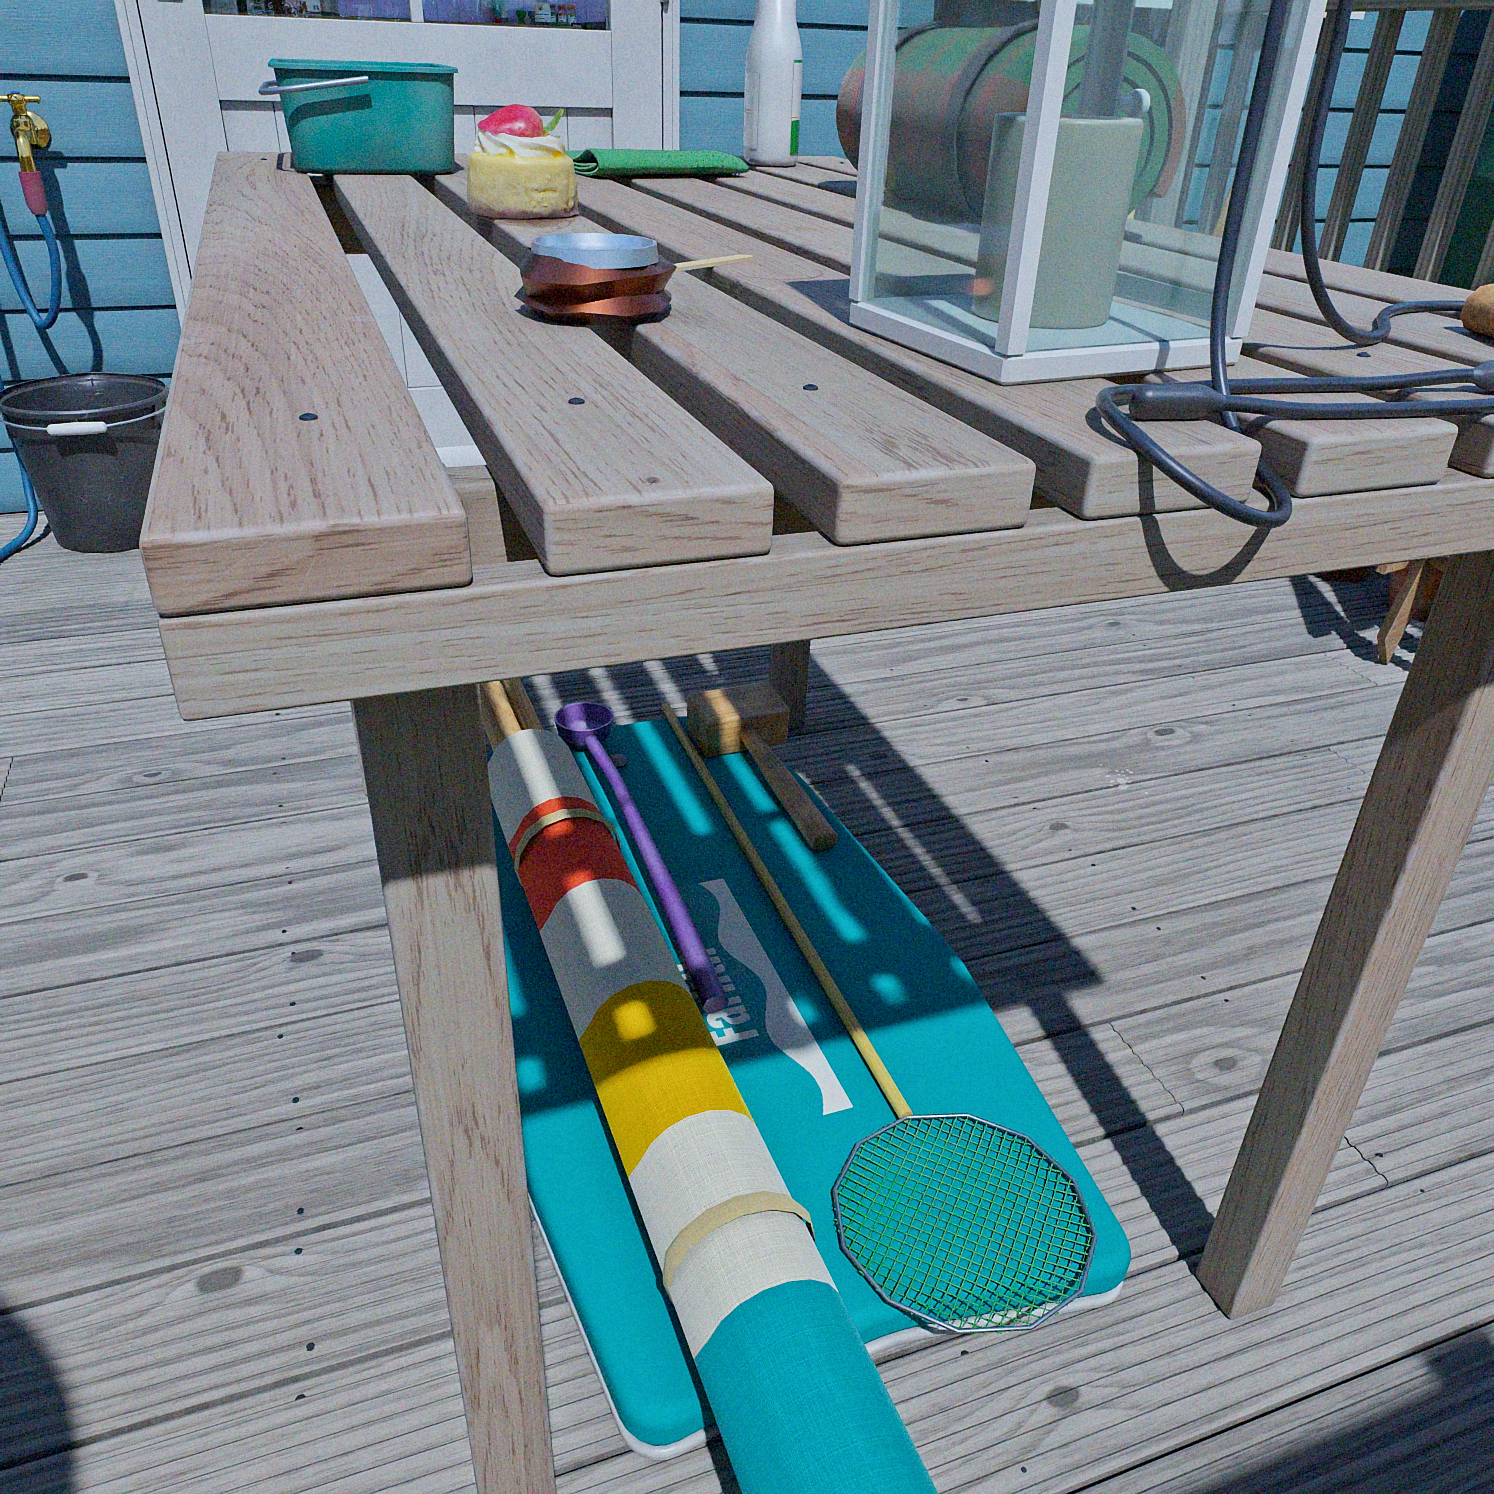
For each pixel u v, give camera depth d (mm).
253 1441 805
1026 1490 793
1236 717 1746
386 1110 1056
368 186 970
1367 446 409
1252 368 487
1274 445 416
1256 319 583
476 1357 607
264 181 977
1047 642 1951
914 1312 838
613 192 991
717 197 984
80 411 1996
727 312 555
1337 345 534
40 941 1238
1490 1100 1110
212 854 1377
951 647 1925
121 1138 1020
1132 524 389
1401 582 2074
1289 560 422
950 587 376
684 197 976
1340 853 1455
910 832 1465
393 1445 805
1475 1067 1148
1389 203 2218
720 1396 728
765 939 1198
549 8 5795
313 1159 1007
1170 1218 986
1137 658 1911
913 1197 929
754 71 1220
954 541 368
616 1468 797
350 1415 822
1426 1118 1090
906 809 1508
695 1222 795
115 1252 925
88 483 2071
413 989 478
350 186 966
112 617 1917
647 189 1055
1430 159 3047
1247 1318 910
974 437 385
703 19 2316
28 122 1970
